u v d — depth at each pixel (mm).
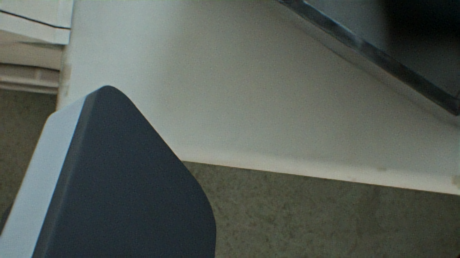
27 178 78
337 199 760
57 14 228
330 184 761
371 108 209
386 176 209
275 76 214
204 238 92
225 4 218
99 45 225
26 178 78
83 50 226
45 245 66
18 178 828
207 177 786
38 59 349
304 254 766
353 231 756
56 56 306
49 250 65
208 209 96
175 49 220
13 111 830
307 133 213
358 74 210
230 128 217
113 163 81
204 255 90
